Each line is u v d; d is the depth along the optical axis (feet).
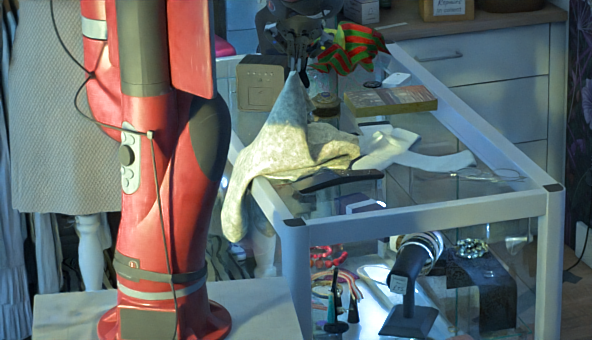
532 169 9.314
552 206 9.001
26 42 11.637
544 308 9.223
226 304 8.286
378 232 8.770
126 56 7.430
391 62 11.605
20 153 11.898
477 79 14.747
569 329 13.795
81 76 11.626
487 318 9.333
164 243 7.611
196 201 7.634
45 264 13.205
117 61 7.833
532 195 8.953
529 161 9.440
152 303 7.751
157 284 7.714
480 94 14.810
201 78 7.331
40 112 11.740
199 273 7.814
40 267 13.198
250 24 13.364
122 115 7.583
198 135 7.627
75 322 8.127
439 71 14.591
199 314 7.875
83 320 8.147
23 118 11.808
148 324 7.772
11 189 12.914
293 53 9.291
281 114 9.343
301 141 9.292
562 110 15.160
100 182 11.880
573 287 14.597
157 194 7.541
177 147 7.611
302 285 8.745
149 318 7.760
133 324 7.791
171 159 7.605
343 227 8.702
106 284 14.203
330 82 12.098
